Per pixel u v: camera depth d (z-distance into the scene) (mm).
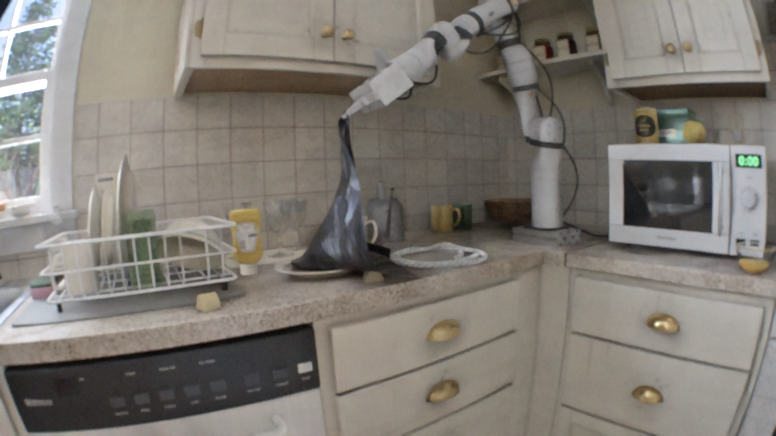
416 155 1554
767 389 482
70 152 838
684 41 825
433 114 1588
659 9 861
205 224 721
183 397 542
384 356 778
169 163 1041
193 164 1085
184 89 964
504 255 997
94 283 553
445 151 1637
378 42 1051
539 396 1116
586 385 953
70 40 771
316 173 1324
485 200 1660
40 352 393
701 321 679
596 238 1190
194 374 554
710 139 1048
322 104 1311
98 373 456
